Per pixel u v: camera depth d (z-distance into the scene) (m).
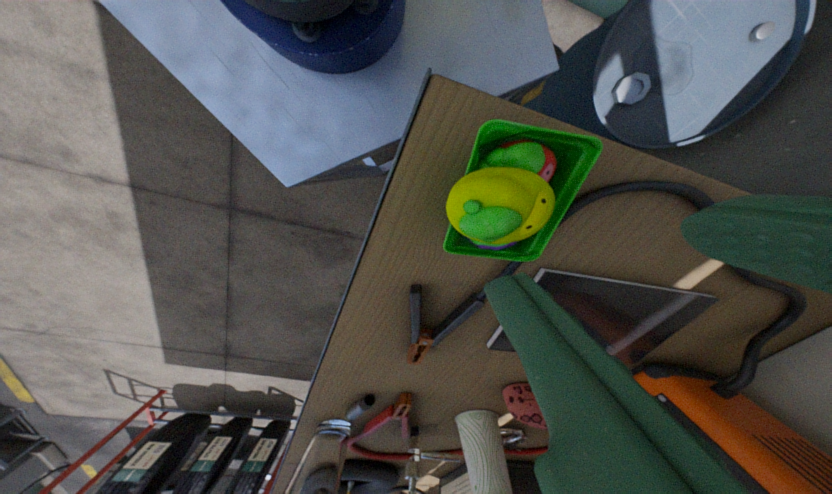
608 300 0.241
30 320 1.371
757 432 0.232
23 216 1.039
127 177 0.970
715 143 0.526
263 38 0.205
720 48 0.394
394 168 0.174
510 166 0.126
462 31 0.240
